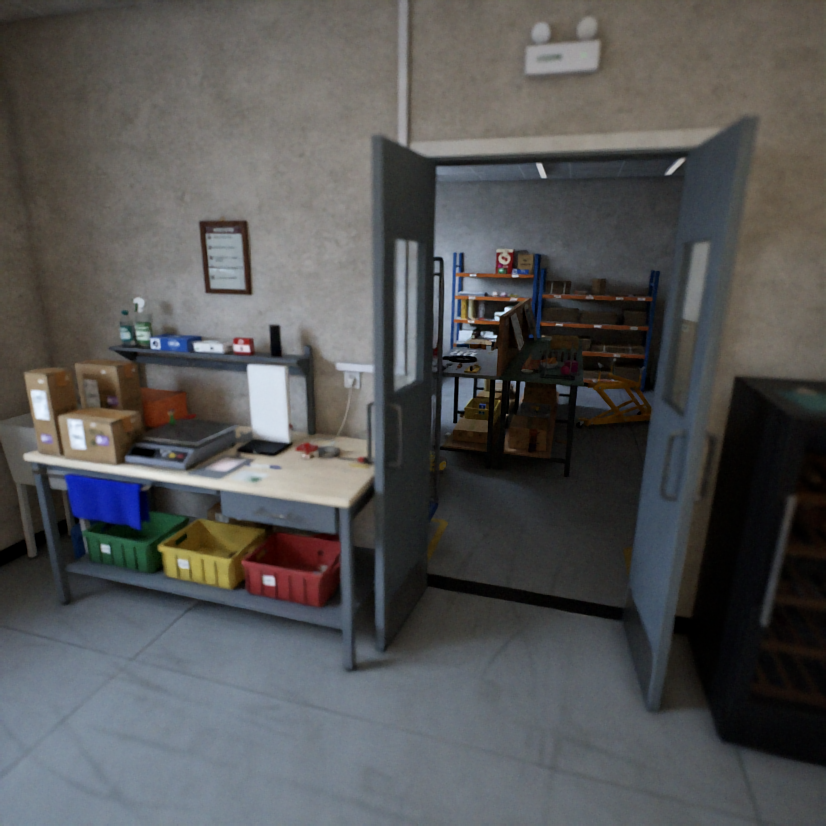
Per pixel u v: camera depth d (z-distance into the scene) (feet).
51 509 8.310
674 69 6.453
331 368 8.770
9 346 9.575
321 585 7.560
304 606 7.714
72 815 5.434
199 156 8.453
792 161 6.365
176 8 7.946
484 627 8.323
